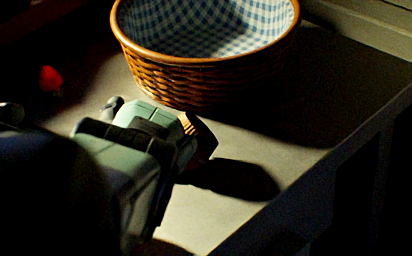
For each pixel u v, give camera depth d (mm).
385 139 1211
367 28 1378
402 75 1139
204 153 966
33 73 1179
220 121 1074
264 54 1034
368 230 1309
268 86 1104
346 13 1394
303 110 1086
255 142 1037
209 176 990
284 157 1012
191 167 975
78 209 183
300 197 1003
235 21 1232
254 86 1077
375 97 1102
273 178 983
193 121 972
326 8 1418
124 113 733
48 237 163
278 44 1044
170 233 918
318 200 1075
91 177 201
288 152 1020
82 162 191
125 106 750
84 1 1239
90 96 1129
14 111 622
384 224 1581
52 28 1275
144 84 1106
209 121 1075
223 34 1222
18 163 177
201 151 961
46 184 172
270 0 1177
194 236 913
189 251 895
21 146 185
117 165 417
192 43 1206
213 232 917
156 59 1031
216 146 976
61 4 1206
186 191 971
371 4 1356
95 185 206
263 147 1029
